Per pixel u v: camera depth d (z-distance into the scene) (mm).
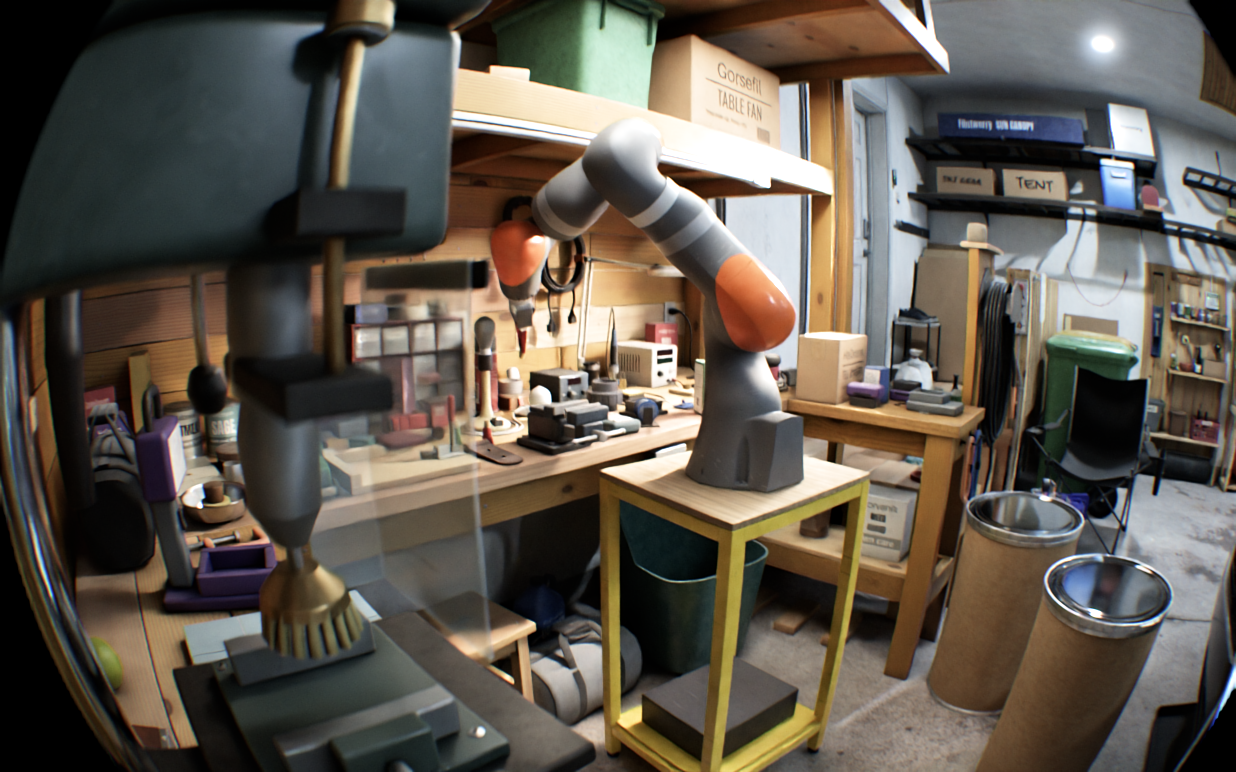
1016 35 3030
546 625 2091
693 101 1705
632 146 1169
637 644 1902
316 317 1606
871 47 1944
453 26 233
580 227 1356
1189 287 3470
